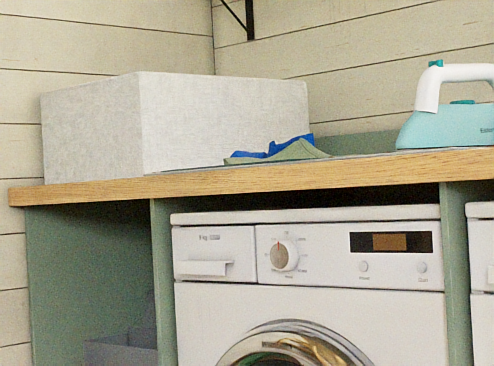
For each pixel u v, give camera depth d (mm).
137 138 1801
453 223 1299
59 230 2092
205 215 1677
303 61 2254
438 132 1461
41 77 2099
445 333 1334
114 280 2191
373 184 1333
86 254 2139
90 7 2202
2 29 2036
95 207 2163
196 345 1708
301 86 2091
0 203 2013
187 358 1726
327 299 1486
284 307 1551
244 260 1608
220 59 2456
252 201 1914
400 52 2055
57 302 2080
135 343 2151
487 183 1366
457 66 1510
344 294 1461
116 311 2191
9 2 2051
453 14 1959
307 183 1420
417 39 2023
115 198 1756
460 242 1309
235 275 1625
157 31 2341
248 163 1546
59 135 2003
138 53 2295
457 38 1954
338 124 2184
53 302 2072
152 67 2324
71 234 2114
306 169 1420
